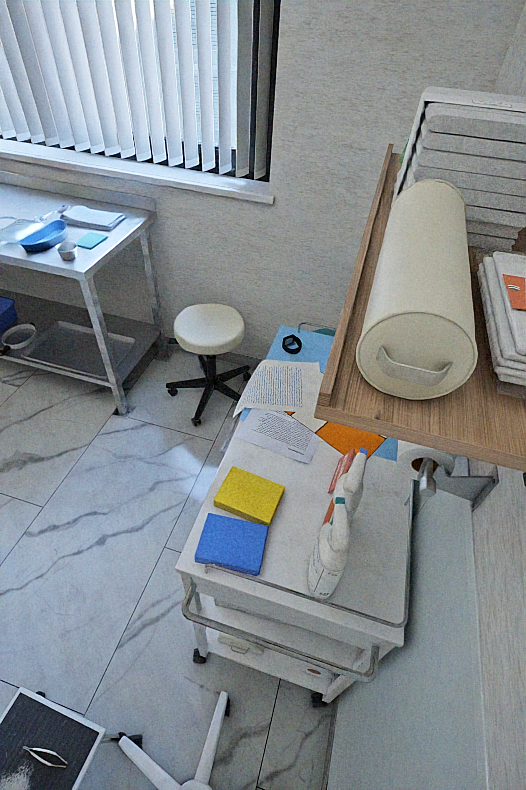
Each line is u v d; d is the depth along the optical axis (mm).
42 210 1944
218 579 847
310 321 2229
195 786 1170
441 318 347
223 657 1506
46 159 1991
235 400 2388
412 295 369
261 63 1550
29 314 2492
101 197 2028
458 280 398
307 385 1246
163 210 2030
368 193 1708
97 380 2142
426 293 367
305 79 1505
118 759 1301
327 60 1450
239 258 2091
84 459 2061
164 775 1195
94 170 1957
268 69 1597
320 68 1471
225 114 1726
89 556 1732
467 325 356
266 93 1648
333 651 1057
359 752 982
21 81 1868
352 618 809
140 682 1442
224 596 920
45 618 1564
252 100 1721
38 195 2059
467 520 688
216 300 2316
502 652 497
